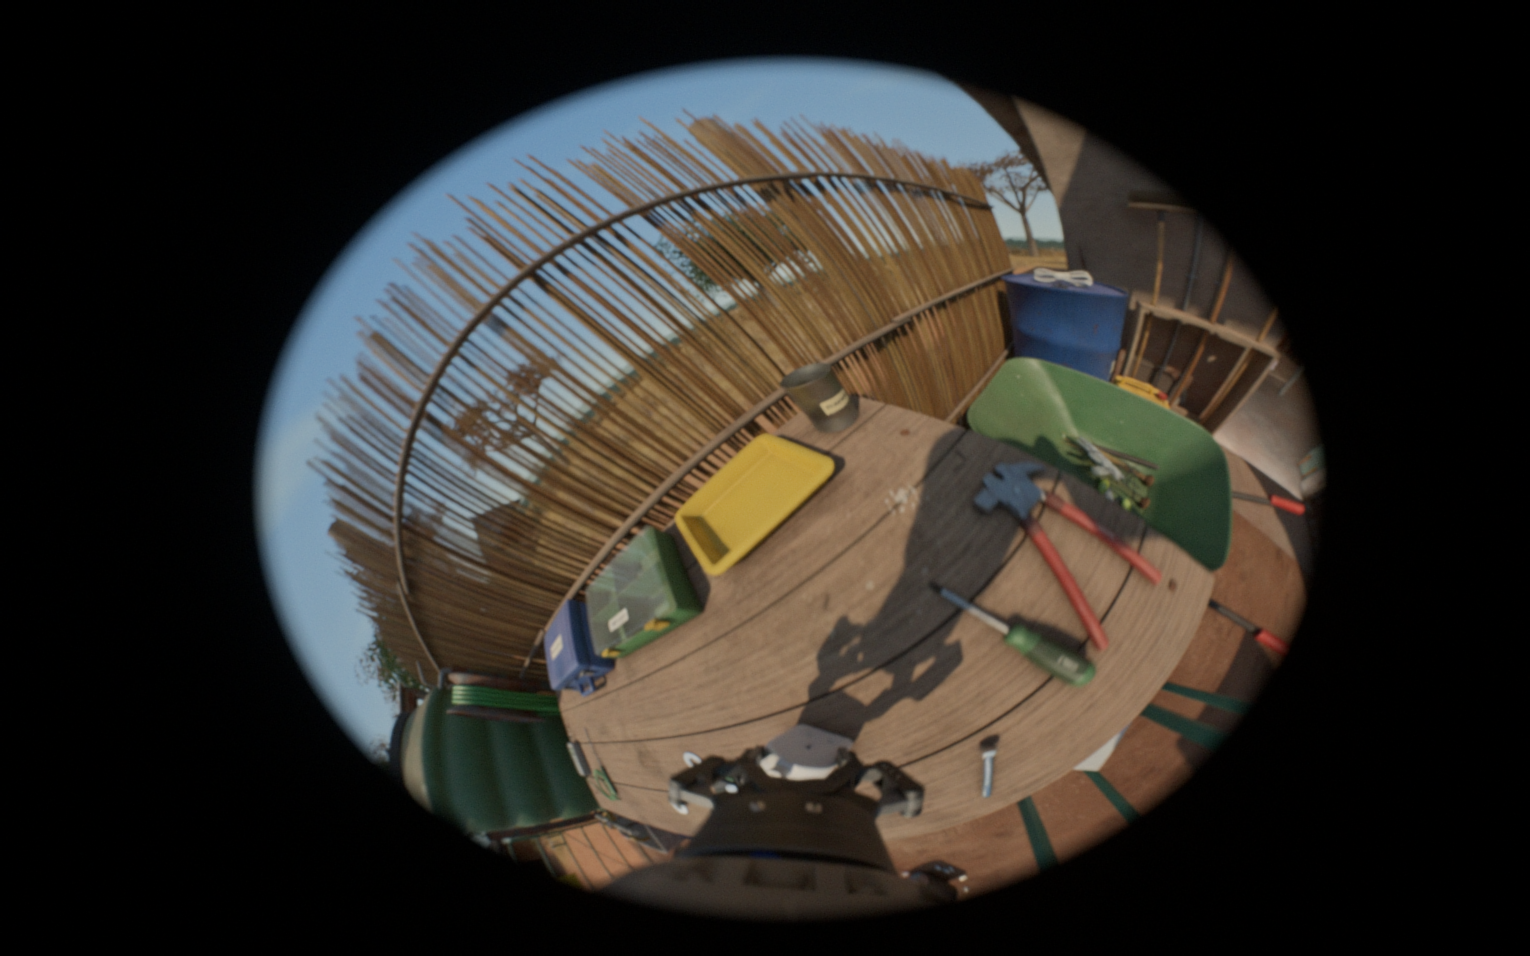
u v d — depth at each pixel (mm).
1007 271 446
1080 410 425
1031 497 171
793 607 248
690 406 392
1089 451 385
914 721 105
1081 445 440
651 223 113
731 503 392
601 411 309
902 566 222
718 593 304
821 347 427
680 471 425
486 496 231
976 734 65
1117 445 335
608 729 181
